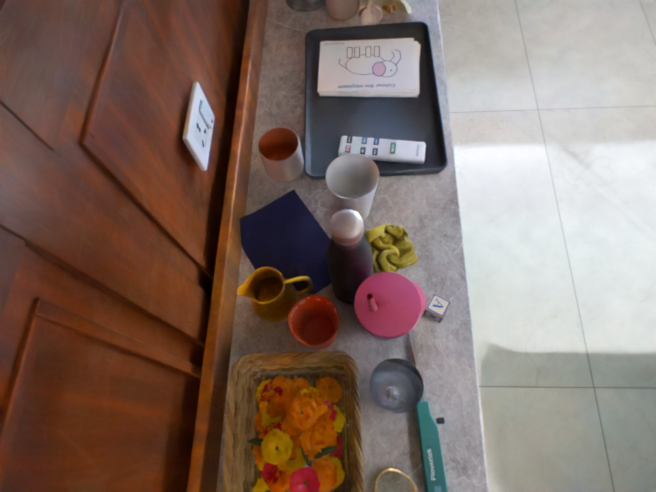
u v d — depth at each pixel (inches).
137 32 21.66
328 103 37.75
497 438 58.74
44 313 14.85
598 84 79.62
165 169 24.59
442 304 29.05
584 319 63.78
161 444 23.67
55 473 15.57
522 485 56.38
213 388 26.79
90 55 17.90
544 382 60.95
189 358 27.58
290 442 24.47
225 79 35.41
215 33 33.12
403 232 32.12
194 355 28.39
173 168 25.62
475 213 71.73
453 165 34.63
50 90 15.02
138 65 21.73
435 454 26.17
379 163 34.99
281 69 40.02
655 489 54.96
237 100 34.94
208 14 31.65
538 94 79.85
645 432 57.51
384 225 32.04
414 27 40.09
